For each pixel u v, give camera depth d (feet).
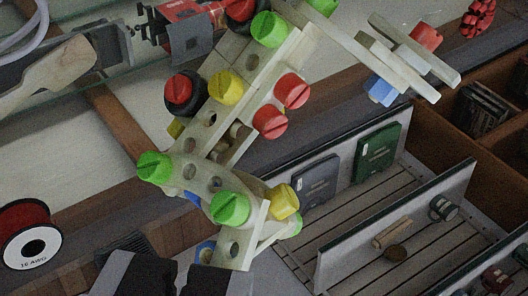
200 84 1.974
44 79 1.746
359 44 1.853
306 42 1.906
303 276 8.053
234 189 1.765
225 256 1.773
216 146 2.021
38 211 1.999
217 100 1.881
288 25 1.848
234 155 2.048
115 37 2.625
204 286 0.419
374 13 1.936
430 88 1.962
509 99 10.713
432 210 8.151
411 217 8.091
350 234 7.346
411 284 7.969
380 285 7.957
